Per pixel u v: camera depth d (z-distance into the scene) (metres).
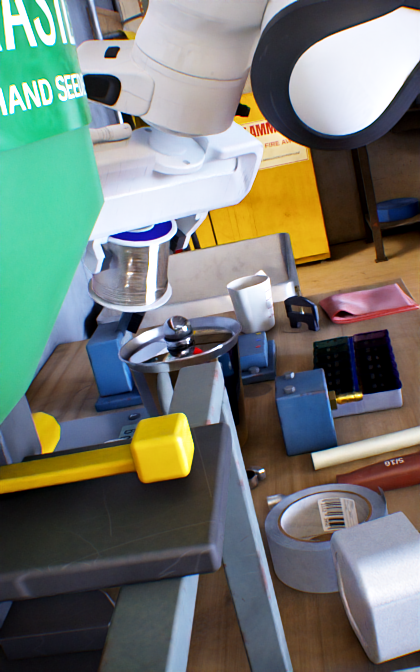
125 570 0.279
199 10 0.547
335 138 0.512
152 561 0.277
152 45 0.577
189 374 0.467
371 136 0.520
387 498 0.833
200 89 0.585
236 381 0.982
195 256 2.266
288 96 0.496
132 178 0.635
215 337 0.987
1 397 0.287
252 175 0.728
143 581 0.280
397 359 1.171
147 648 0.248
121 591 0.280
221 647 0.672
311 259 5.297
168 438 0.305
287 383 0.979
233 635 0.683
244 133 0.698
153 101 0.595
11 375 0.285
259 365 1.215
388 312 1.361
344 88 0.486
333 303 1.419
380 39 0.476
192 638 0.691
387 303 1.389
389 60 0.482
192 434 0.361
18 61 0.239
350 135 0.511
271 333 1.399
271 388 1.172
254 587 0.500
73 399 1.308
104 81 0.595
